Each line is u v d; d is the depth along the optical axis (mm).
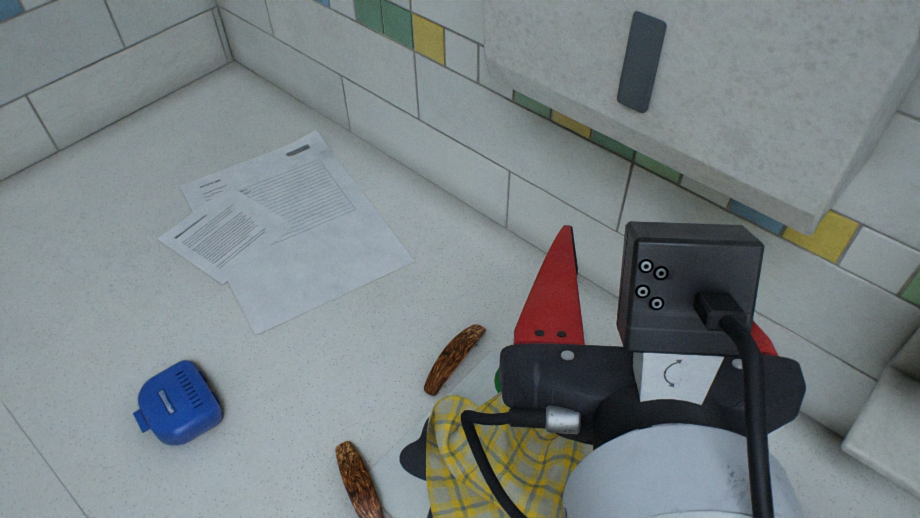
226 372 752
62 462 687
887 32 342
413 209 914
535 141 747
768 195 453
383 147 980
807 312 626
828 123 392
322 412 718
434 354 763
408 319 795
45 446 698
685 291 229
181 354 769
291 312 804
